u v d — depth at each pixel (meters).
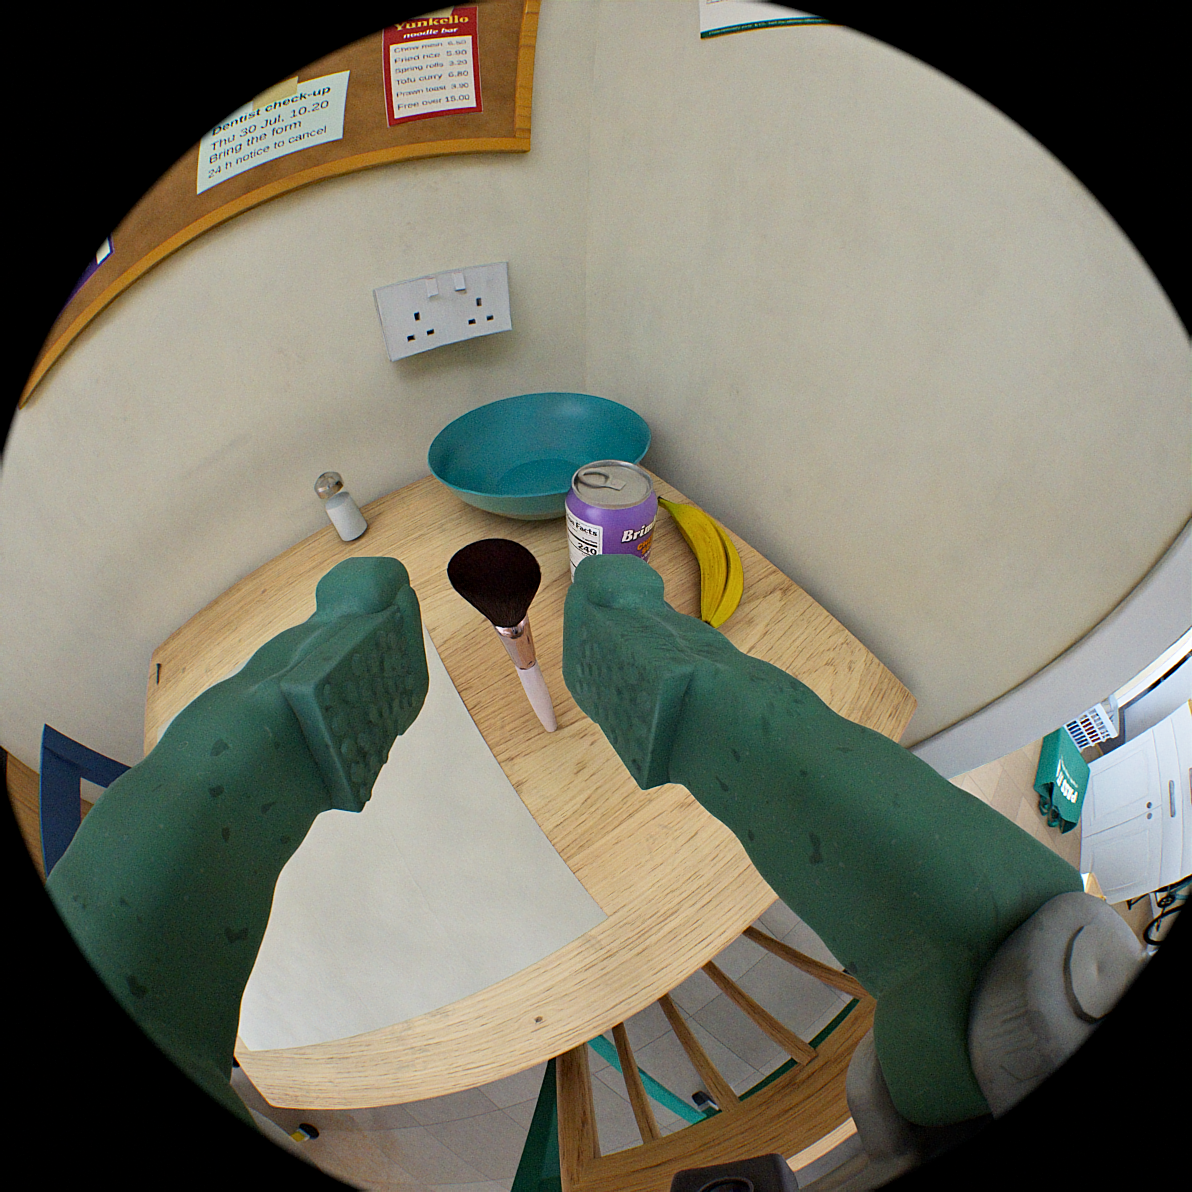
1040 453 0.123
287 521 0.344
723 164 0.150
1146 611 0.069
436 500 0.401
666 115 0.126
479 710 0.257
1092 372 0.058
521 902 0.181
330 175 0.094
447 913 0.171
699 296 0.274
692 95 0.093
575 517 0.237
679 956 0.164
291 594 0.310
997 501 0.168
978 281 0.092
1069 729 0.880
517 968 0.154
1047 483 0.127
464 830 0.206
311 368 0.251
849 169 0.093
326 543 0.356
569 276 0.349
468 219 0.227
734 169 0.149
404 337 0.277
